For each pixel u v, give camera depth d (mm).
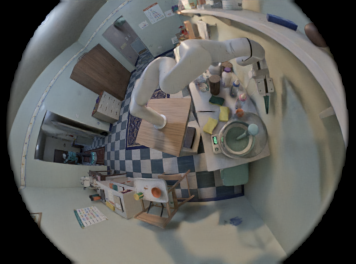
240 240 215
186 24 788
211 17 406
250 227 289
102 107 1999
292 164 182
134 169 1771
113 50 2075
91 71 1505
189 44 178
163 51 2690
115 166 2063
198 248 260
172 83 246
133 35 3277
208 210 770
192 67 200
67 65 993
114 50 2092
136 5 880
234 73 636
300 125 144
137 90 342
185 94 1818
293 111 174
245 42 150
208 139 563
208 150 543
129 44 3095
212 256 164
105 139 2668
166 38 2187
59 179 677
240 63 263
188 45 178
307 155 103
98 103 1882
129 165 1860
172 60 273
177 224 592
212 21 442
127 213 641
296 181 133
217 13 166
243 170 663
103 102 2044
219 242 270
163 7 1114
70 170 1024
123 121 2423
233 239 252
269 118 360
